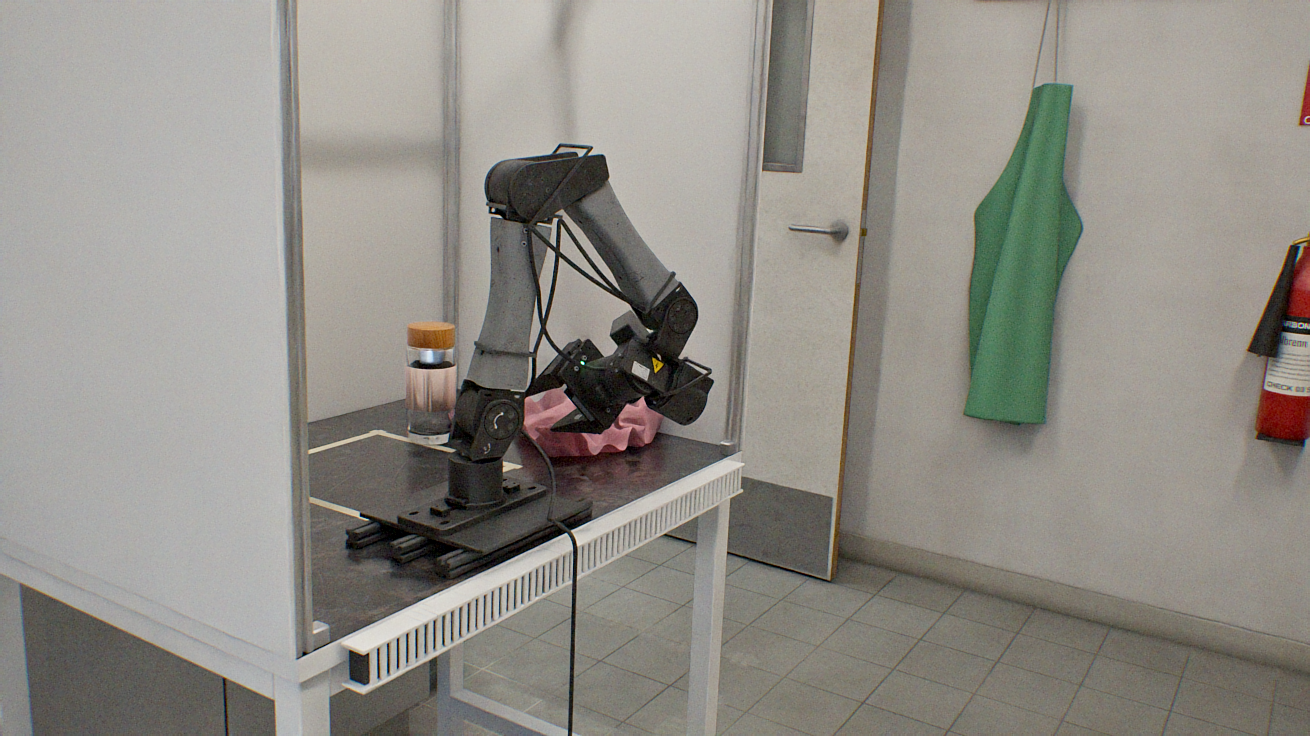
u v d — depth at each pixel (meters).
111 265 1.031
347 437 1.663
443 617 1.106
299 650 0.986
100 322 1.056
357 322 1.785
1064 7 2.825
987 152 2.986
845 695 2.566
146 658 1.663
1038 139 2.796
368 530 1.249
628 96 1.696
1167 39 2.712
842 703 2.530
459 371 1.980
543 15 1.757
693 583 3.159
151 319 1.011
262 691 1.038
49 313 1.102
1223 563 2.837
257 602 0.993
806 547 3.224
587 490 1.472
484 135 1.862
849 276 3.015
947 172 3.053
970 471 3.156
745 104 1.591
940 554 3.245
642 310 1.330
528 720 1.990
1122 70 2.777
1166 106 2.737
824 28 2.944
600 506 1.412
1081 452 2.982
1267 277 2.680
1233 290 2.723
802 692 2.571
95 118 1.007
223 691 1.797
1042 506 3.062
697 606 1.724
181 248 0.969
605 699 2.501
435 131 1.868
